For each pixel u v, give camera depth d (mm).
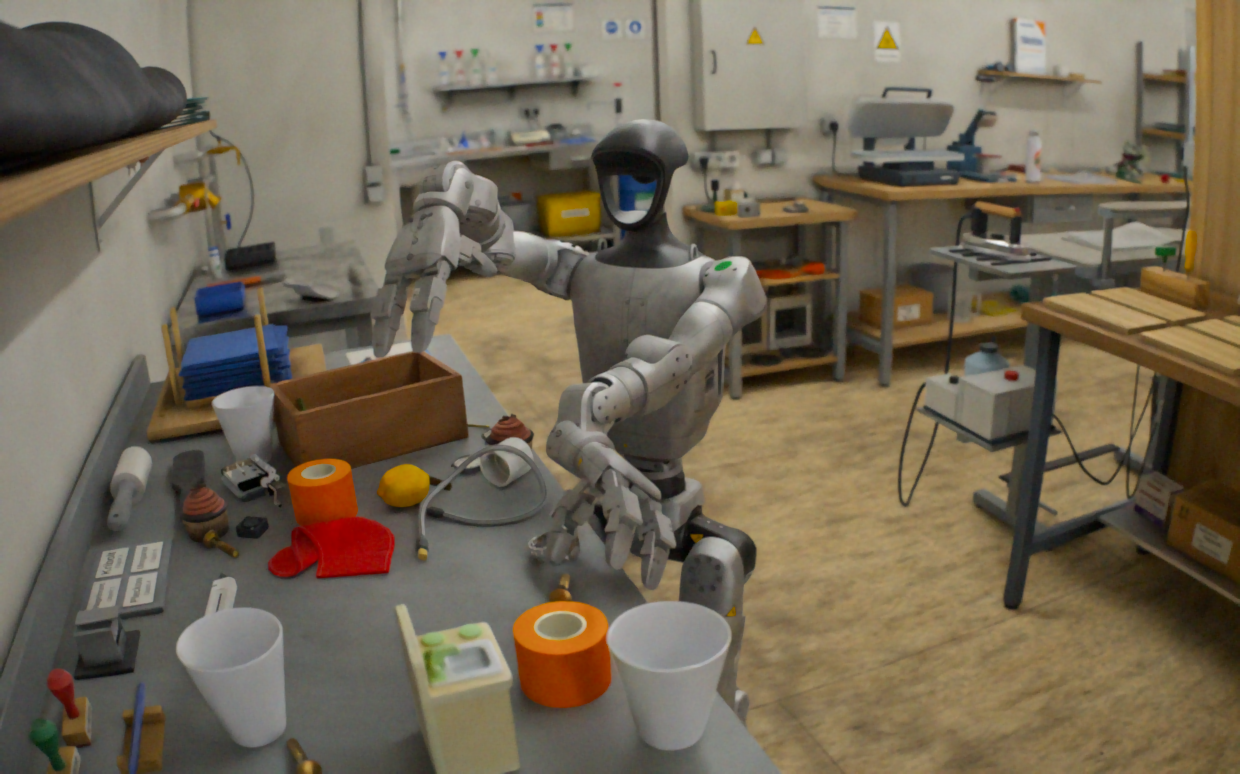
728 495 3093
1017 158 4612
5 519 803
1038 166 3995
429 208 989
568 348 4713
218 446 1344
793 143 4106
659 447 1335
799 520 2903
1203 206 2196
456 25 6139
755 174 4090
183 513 1045
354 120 3386
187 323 2098
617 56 6644
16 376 909
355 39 3276
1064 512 2834
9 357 890
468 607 921
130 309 1667
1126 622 2219
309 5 3161
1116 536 2655
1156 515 2278
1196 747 1719
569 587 953
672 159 1211
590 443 971
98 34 661
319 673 811
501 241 1176
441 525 1090
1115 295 2089
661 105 3915
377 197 3477
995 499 2851
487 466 1195
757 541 2791
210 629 723
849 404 3835
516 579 971
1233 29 1932
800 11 3771
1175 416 2371
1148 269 2134
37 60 414
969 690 2040
